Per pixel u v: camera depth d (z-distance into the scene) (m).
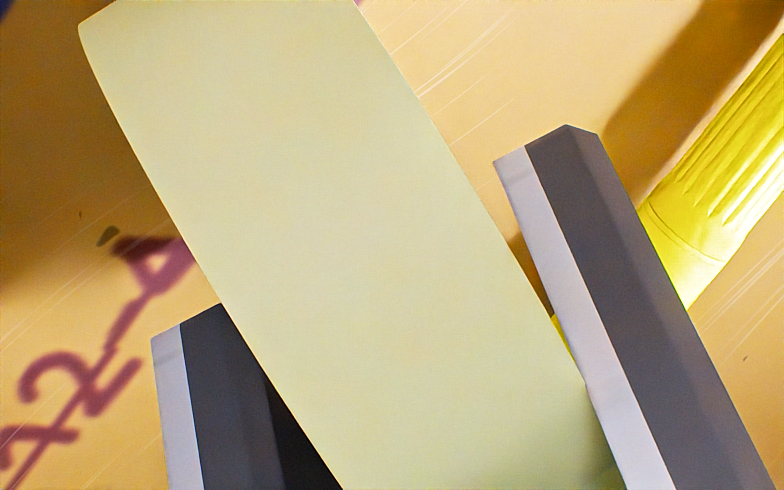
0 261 0.167
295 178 0.117
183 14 0.126
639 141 0.195
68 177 0.163
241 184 0.117
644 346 0.123
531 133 0.186
